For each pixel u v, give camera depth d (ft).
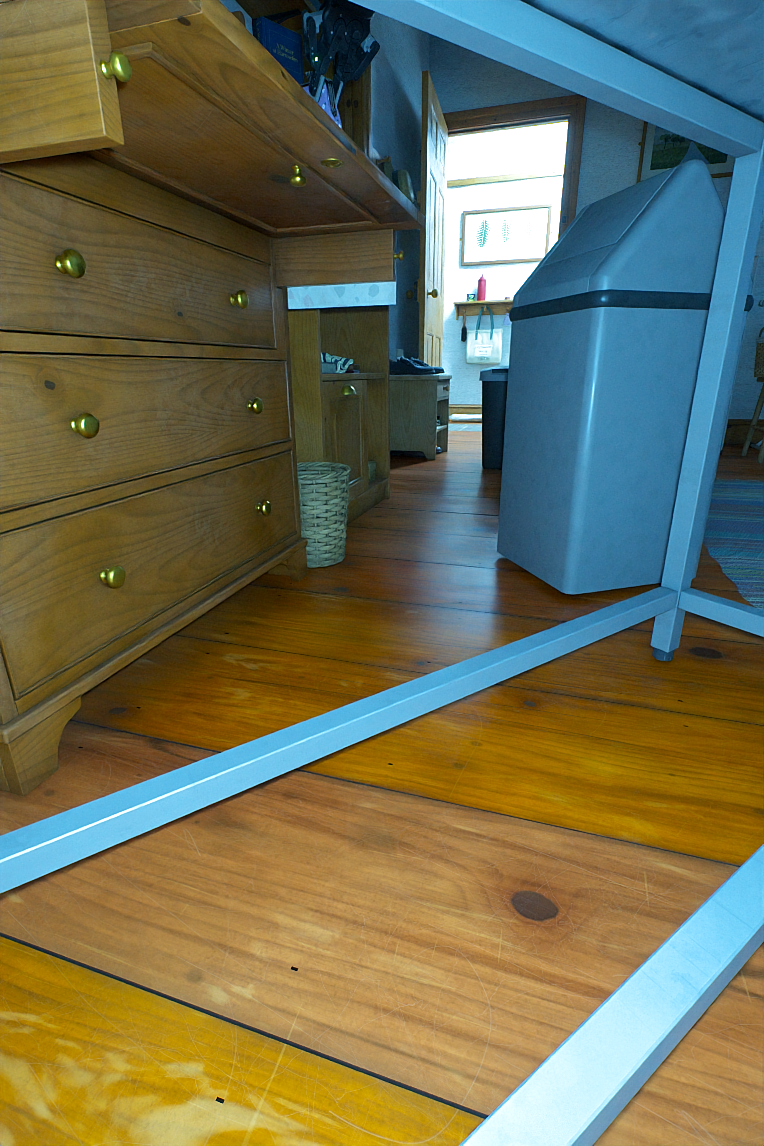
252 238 3.399
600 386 3.538
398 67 10.029
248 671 3.123
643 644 3.398
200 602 3.239
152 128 1.988
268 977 1.545
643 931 1.664
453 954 1.603
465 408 18.125
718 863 1.891
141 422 2.666
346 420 5.634
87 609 2.461
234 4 5.443
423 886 1.814
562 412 3.829
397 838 2.001
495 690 2.921
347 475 4.637
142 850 1.958
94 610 2.500
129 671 3.132
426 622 3.714
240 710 2.765
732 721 2.651
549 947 1.620
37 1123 1.246
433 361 12.420
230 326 3.280
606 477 3.776
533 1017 1.446
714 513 6.388
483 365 17.583
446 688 2.137
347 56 2.833
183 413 2.952
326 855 1.933
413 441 10.487
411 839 1.996
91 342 2.336
